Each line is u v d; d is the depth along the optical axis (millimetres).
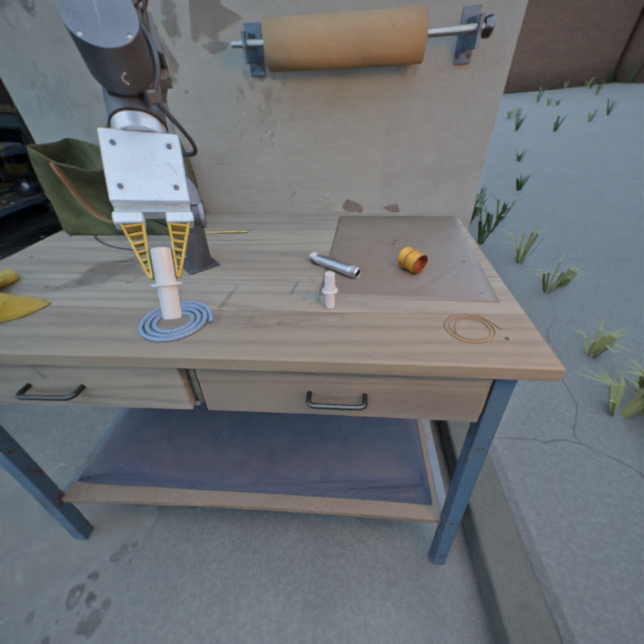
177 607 984
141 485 1038
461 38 890
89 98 1042
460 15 873
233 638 928
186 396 663
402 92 963
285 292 748
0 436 850
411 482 934
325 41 810
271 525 1134
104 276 835
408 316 659
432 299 702
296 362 571
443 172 1070
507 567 935
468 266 810
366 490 977
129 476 1020
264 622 949
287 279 795
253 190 1147
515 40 892
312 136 1041
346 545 1081
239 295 745
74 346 621
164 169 368
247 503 983
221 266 861
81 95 1040
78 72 1009
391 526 1120
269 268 844
